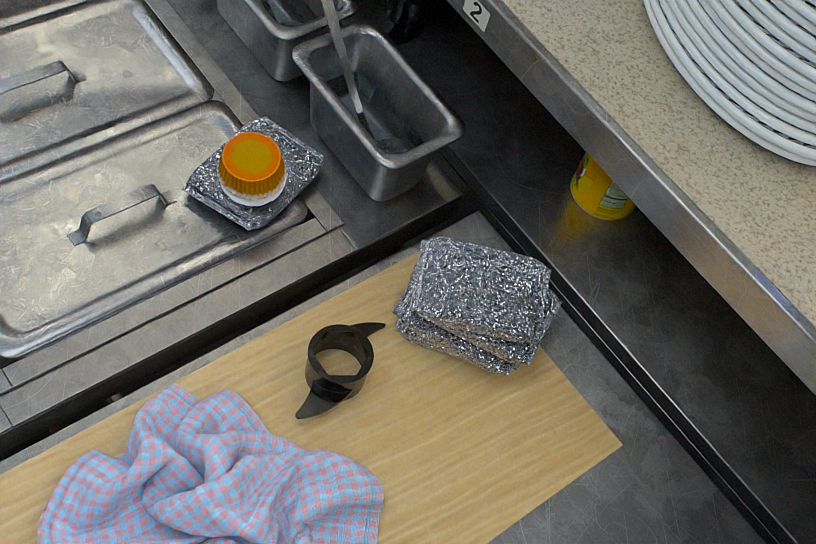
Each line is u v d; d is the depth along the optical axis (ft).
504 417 3.433
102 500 2.924
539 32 3.405
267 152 3.473
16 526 2.967
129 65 3.879
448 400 3.426
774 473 3.522
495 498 3.279
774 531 3.462
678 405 3.588
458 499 3.254
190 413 3.125
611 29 3.477
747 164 3.272
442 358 3.504
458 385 3.462
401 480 3.250
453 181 4.075
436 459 3.309
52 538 2.911
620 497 3.366
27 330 3.258
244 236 3.573
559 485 3.344
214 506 2.904
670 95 3.368
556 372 3.561
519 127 4.116
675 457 3.481
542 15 3.449
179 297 3.422
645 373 3.638
